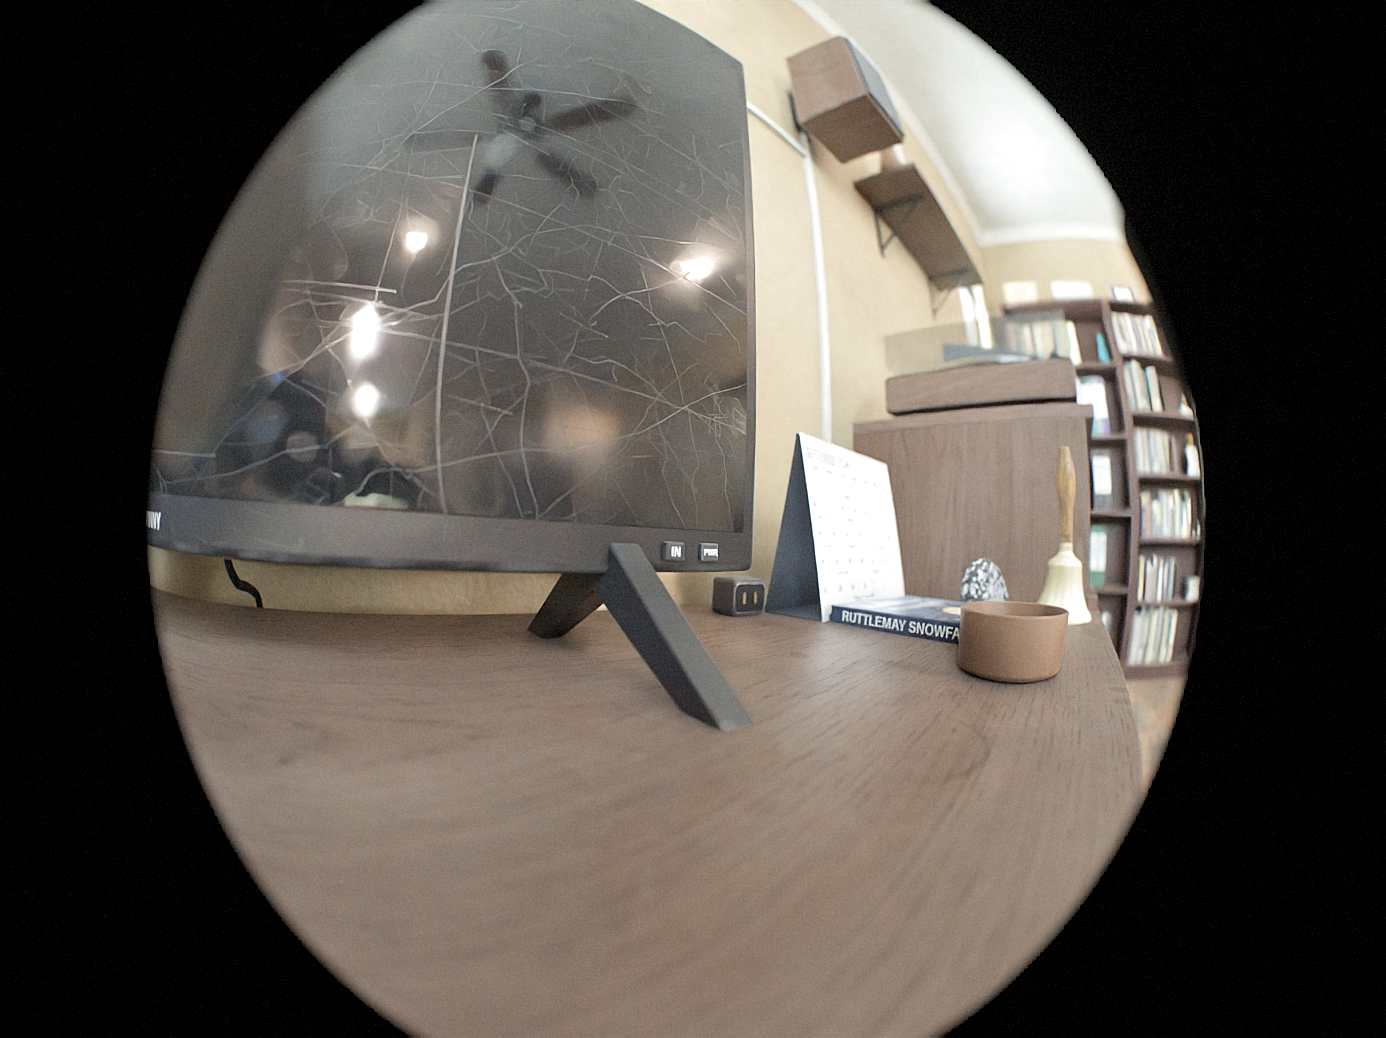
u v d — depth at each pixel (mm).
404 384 155
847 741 145
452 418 170
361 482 146
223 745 61
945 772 112
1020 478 487
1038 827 67
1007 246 2210
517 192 180
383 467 151
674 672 179
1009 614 235
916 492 618
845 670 237
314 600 305
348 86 96
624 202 220
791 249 740
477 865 71
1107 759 77
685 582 580
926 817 90
